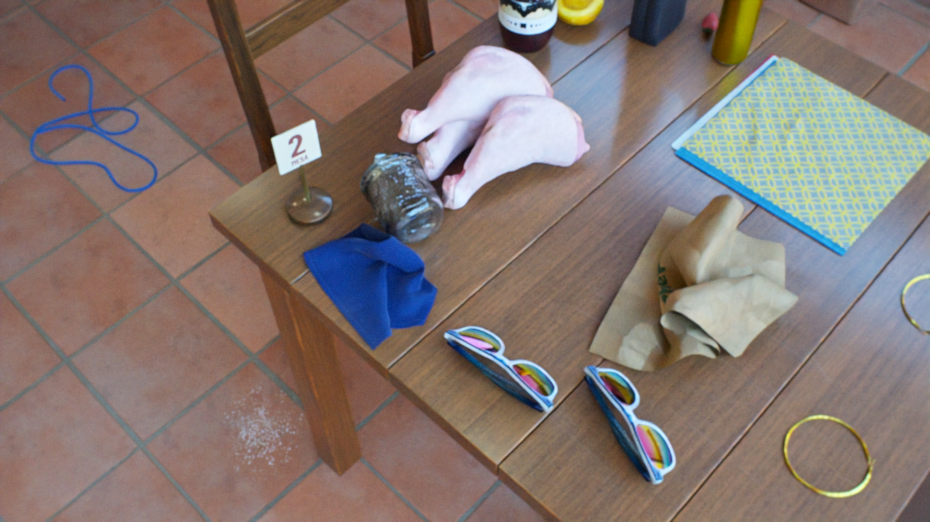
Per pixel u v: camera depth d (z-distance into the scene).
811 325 1.078
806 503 0.947
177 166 2.260
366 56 2.490
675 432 0.998
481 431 1.001
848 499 0.949
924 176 1.216
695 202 1.192
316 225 1.175
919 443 0.986
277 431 1.827
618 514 0.943
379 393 1.876
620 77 1.335
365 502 1.737
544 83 1.208
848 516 0.938
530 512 1.723
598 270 1.129
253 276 2.055
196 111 2.371
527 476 0.970
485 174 1.167
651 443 0.963
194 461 1.790
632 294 1.091
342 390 1.565
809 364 1.046
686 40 1.383
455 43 1.383
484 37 1.390
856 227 1.160
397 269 1.125
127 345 1.950
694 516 0.941
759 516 0.940
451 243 1.156
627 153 1.245
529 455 0.984
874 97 1.307
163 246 2.109
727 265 1.120
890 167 1.220
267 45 1.502
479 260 1.140
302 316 1.337
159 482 1.764
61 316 1.996
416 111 1.173
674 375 1.040
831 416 1.007
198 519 1.720
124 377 1.903
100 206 2.184
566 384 1.035
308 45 2.520
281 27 1.504
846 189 1.198
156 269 2.069
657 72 1.341
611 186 1.210
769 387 1.029
